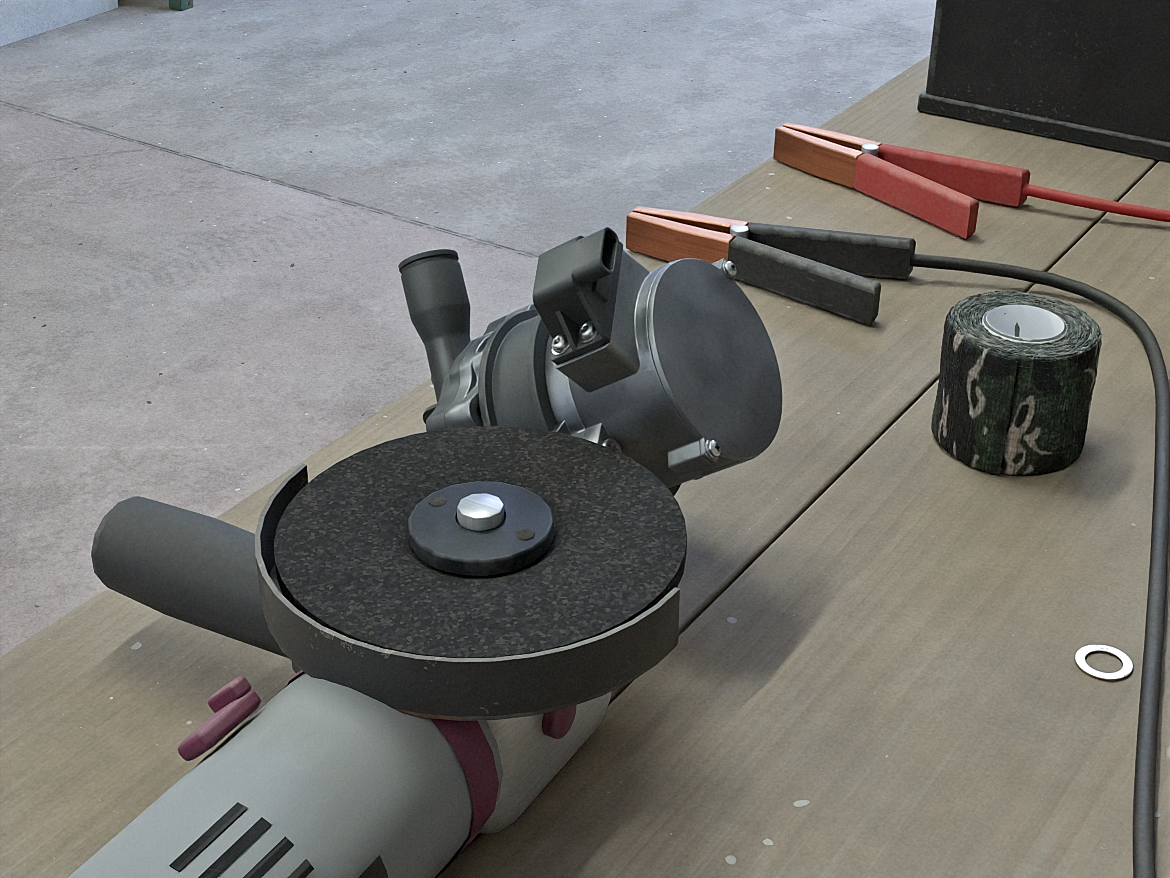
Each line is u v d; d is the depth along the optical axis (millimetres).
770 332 776
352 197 3199
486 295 2860
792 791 521
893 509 654
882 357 758
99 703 551
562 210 3163
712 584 611
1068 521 649
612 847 499
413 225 3096
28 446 2432
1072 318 680
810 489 665
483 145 3430
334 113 3570
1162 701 559
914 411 718
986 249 856
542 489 516
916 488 667
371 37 3993
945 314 794
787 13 4196
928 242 862
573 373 555
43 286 2864
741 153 3414
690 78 3785
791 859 496
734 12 4197
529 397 576
